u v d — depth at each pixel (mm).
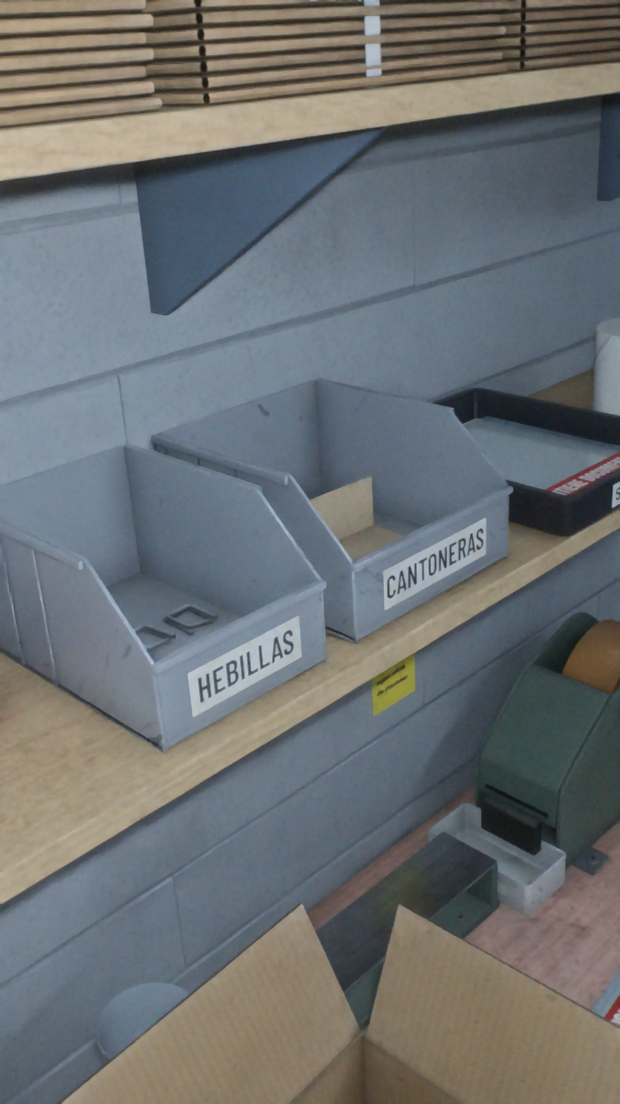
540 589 1494
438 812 1441
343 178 1033
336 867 1322
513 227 1240
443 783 1446
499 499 898
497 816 1330
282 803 1217
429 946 868
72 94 496
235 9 559
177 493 854
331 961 1124
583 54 766
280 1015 859
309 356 1063
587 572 1575
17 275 822
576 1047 786
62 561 703
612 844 1365
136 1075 776
